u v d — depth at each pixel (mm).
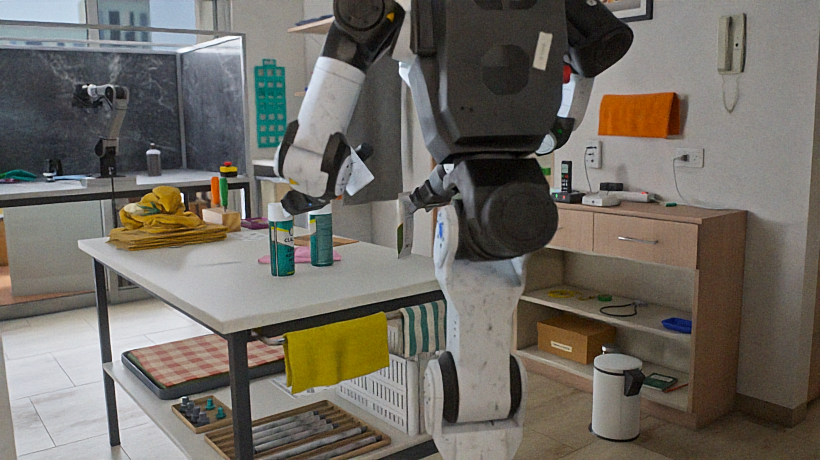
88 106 3405
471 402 1333
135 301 4564
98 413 2780
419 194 1844
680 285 2837
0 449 1335
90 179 3201
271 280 1735
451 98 1112
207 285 1691
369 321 1521
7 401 1334
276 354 2394
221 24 4719
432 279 1718
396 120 4072
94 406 2851
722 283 2528
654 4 2803
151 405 2062
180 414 1949
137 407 2839
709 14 2622
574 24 1292
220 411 1955
